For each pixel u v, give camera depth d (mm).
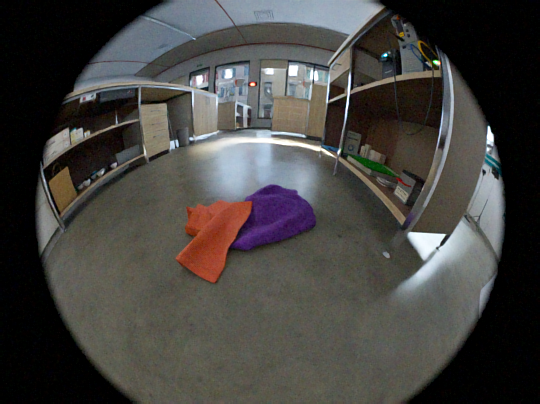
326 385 72
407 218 219
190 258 244
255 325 174
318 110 2218
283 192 483
